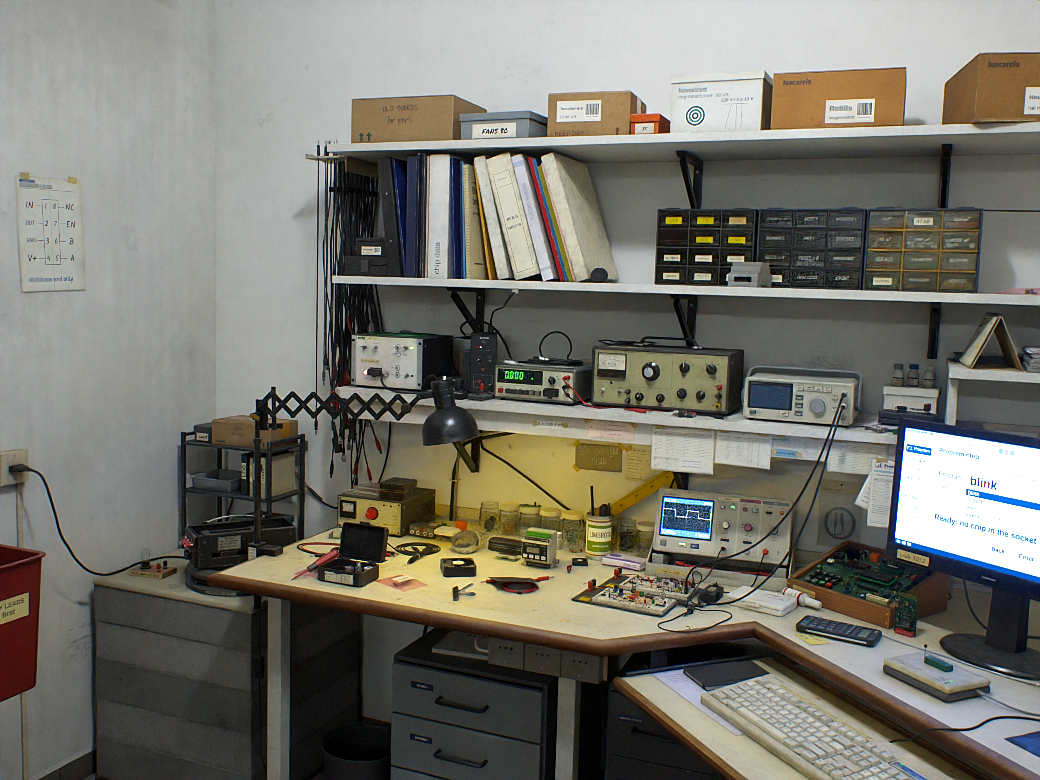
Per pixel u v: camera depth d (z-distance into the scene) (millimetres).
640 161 2642
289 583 2297
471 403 2493
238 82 3144
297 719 2810
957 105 2152
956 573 1962
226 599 2629
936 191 2385
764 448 2241
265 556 2512
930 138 2111
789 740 1711
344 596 2215
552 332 2629
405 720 2367
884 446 2141
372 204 2937
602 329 2741
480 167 2496
